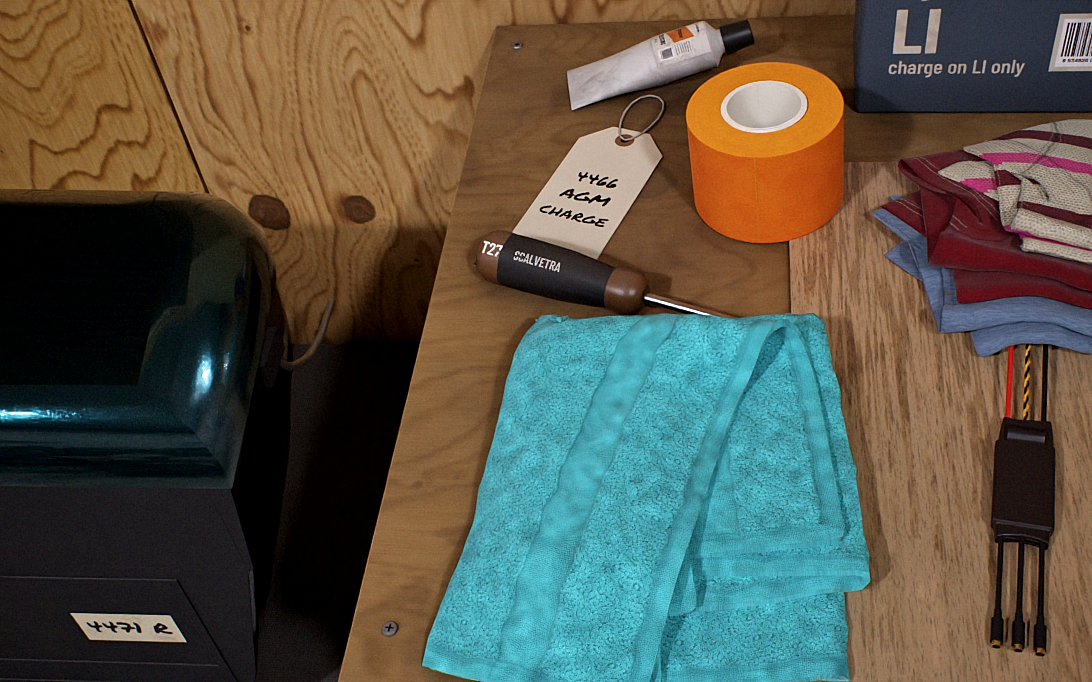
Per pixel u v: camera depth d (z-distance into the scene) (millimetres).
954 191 741
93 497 752
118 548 791
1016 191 731
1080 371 668
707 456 628
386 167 1071
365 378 1200
